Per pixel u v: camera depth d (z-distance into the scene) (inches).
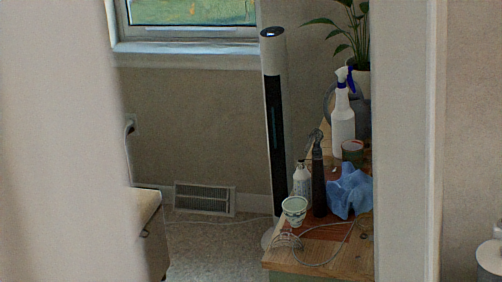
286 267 79.61
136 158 158.39
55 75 7.63
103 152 8.76
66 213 7.93
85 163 8.27
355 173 88.15
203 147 151.30
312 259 79.56
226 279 134.32
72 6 7.95
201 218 152.81
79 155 8.14
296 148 143.78
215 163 151.74
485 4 86.74
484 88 90.49
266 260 80.40
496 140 92.41
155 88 150.00
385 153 66.16
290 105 140.74
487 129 92.29
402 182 66.64
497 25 87.15
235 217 151.59
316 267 78.31
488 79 89.91
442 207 95.87
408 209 67.45
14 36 6.99
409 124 64.32
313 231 83.96
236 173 150.86
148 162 157.67
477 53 89.20
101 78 8.98
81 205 8.22
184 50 144.12
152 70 148.63
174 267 139.36
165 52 144.55
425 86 62.54
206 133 149.76
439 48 77.25
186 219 153.17
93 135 8.48
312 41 134.30
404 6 60.62
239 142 147.82
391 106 64.28
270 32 126.39
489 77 89.77
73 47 7.98
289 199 85.89
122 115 155.42
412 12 60.58
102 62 8.99
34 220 7.61
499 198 95.15
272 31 126.70
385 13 61.39
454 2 87.89
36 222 7.63
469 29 88.46
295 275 80.28
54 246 7.82
